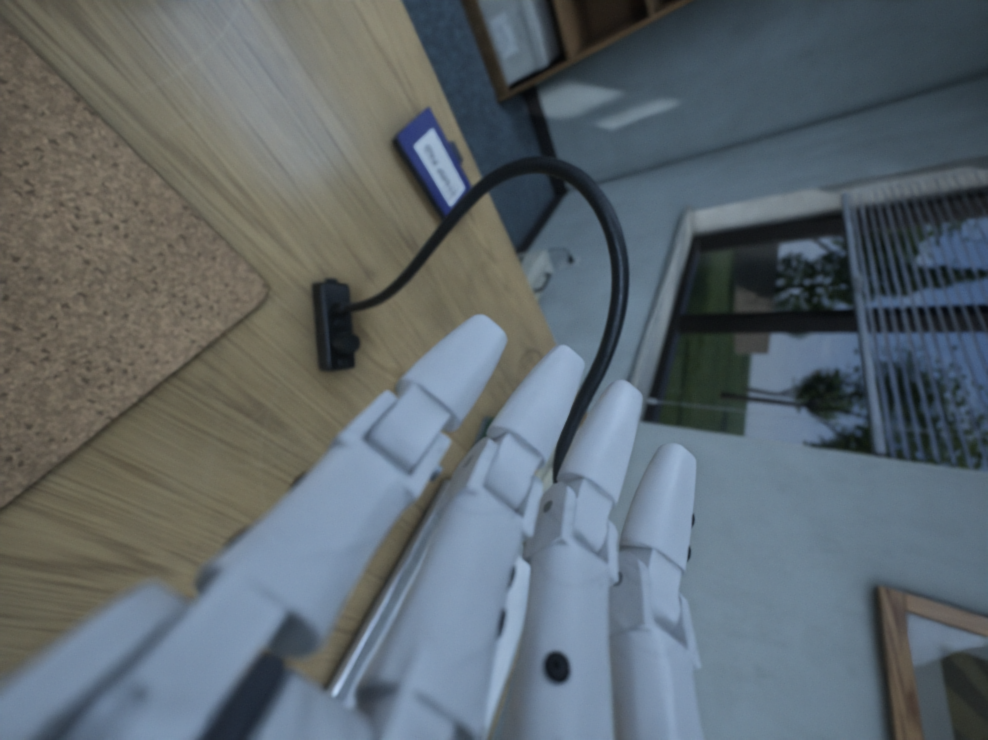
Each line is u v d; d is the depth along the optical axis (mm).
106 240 231
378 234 397
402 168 417
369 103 378
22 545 214
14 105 200
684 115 1840
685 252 1556
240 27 284
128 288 240
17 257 204
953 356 795
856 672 539
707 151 1915
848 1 1356
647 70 1769
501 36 1687
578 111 2040
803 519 690
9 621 212
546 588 55
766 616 622
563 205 2315
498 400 603
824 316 1101
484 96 1832
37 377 212
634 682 54
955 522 599
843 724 513
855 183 1278
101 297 231
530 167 193
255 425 311
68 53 216
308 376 345
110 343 235
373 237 392
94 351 230
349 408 382
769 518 714
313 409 351
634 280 1440
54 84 211
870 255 1067
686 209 1586
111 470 242
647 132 1969
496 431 70
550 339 739
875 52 1419
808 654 571
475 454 65
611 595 69
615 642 61
